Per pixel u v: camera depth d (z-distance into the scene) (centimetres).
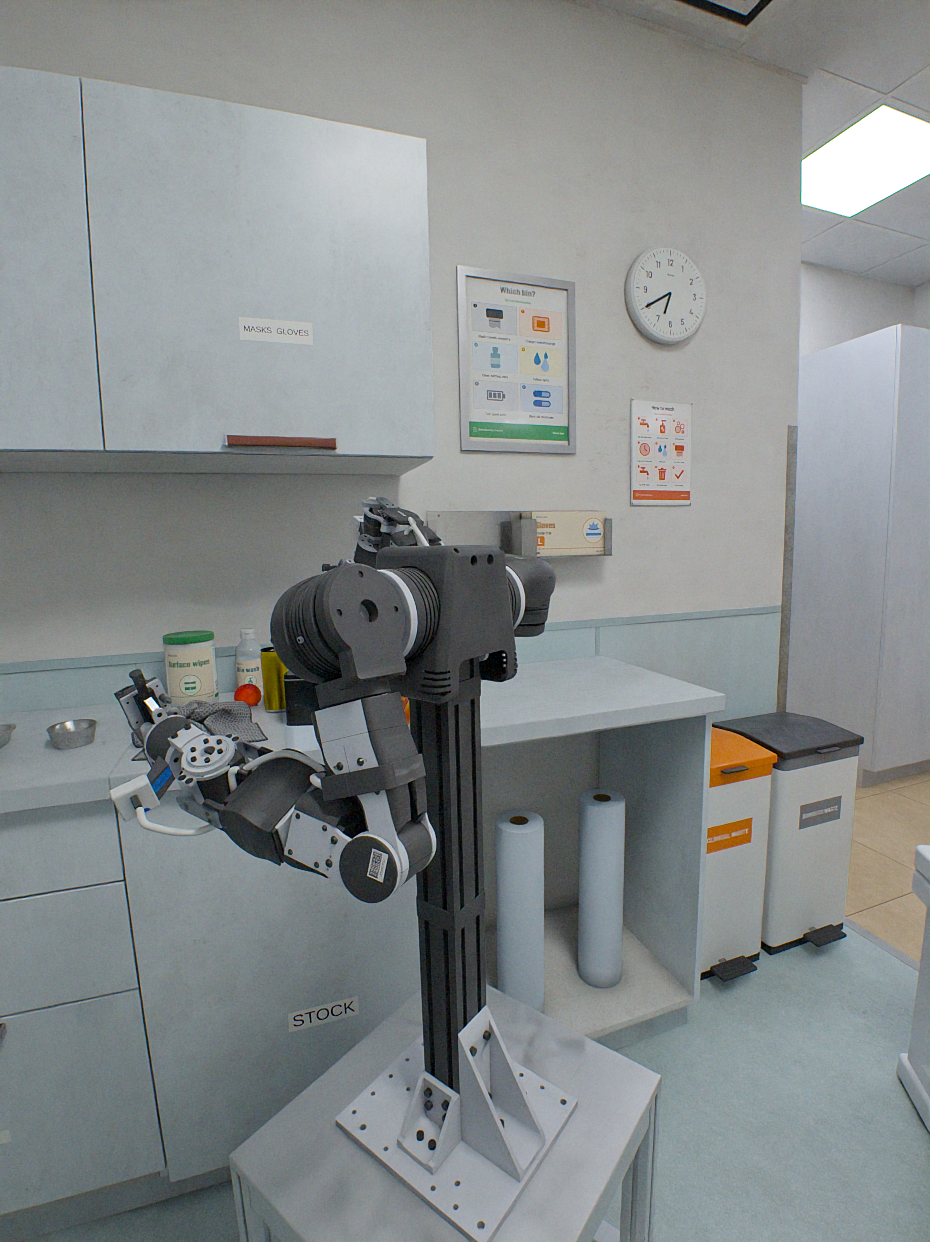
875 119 193.0
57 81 90.3
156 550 132.0
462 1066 70.8
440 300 147.1
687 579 182.5
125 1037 95.7
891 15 151.5
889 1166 108.9
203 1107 101.5
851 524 279.6
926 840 231.1
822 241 279.2
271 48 127.6
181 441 103.0
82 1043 93.5
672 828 145.9
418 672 61.3
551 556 156.5
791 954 170.4
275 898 101.8
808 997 153.6
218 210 100.6
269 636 142.5
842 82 176.5
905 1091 124.6
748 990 157.2
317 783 52.5
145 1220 103.0
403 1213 64.9
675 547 179.6
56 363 95.2
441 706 65.9
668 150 163.9
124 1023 95.4
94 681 130.6
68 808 89.2
